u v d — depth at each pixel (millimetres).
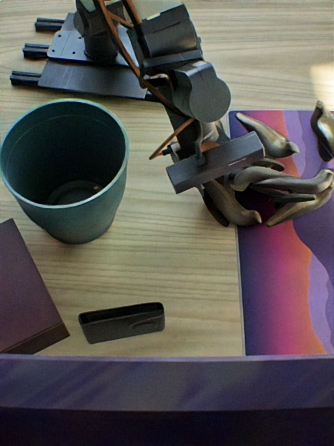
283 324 854
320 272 890
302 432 178
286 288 880
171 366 167
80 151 931
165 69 749
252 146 750
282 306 867
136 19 713
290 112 1033
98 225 856
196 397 163
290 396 162
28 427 176
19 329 791
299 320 856
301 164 982
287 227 928
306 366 166
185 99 724
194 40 761
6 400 164
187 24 748
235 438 183
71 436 184
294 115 1030
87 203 771
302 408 160
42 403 163
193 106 719
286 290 879
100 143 906
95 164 941
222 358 169
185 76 714
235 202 920
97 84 1042
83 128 892
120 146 856
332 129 973
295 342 841
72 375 167
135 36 738
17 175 874
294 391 163
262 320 858
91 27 946
